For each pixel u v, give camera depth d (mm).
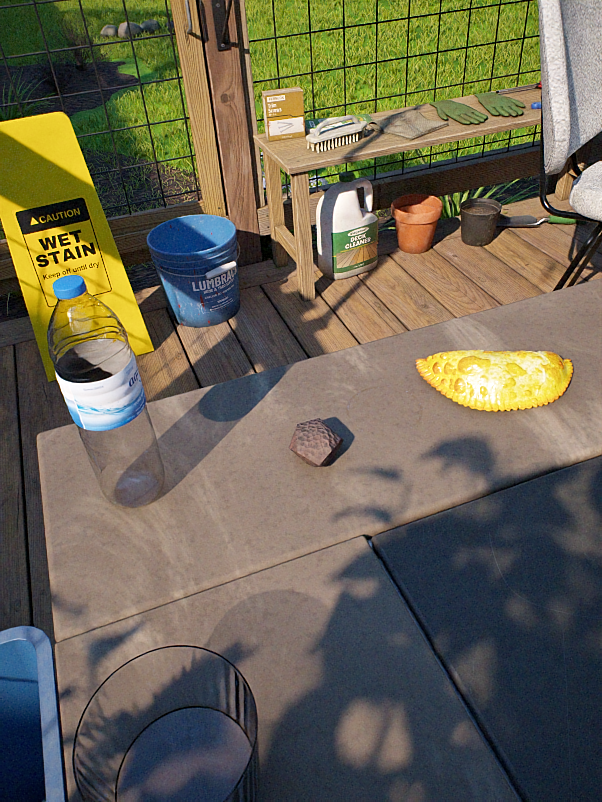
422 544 439
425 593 410
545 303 655
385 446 512
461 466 490
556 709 350
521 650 377
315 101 4892
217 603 412
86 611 414
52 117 1463
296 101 1732
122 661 386
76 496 491
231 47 1702
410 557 431
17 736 798
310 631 393
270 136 1774
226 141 1840
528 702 354
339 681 368
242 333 1787
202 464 509
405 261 2043
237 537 452
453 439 513
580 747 335
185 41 1659
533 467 485
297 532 452
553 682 362
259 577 425
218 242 1871
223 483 492
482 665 371
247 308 1887
